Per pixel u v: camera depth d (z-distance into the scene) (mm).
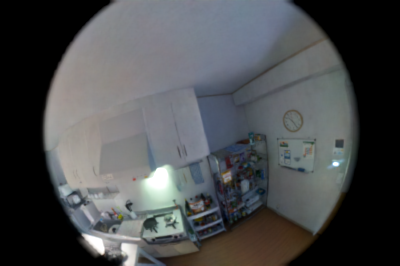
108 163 594
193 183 1311
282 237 522
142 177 640
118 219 758
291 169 844
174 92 941
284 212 890
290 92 746
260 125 1351
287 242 385
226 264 442
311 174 583
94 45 127
